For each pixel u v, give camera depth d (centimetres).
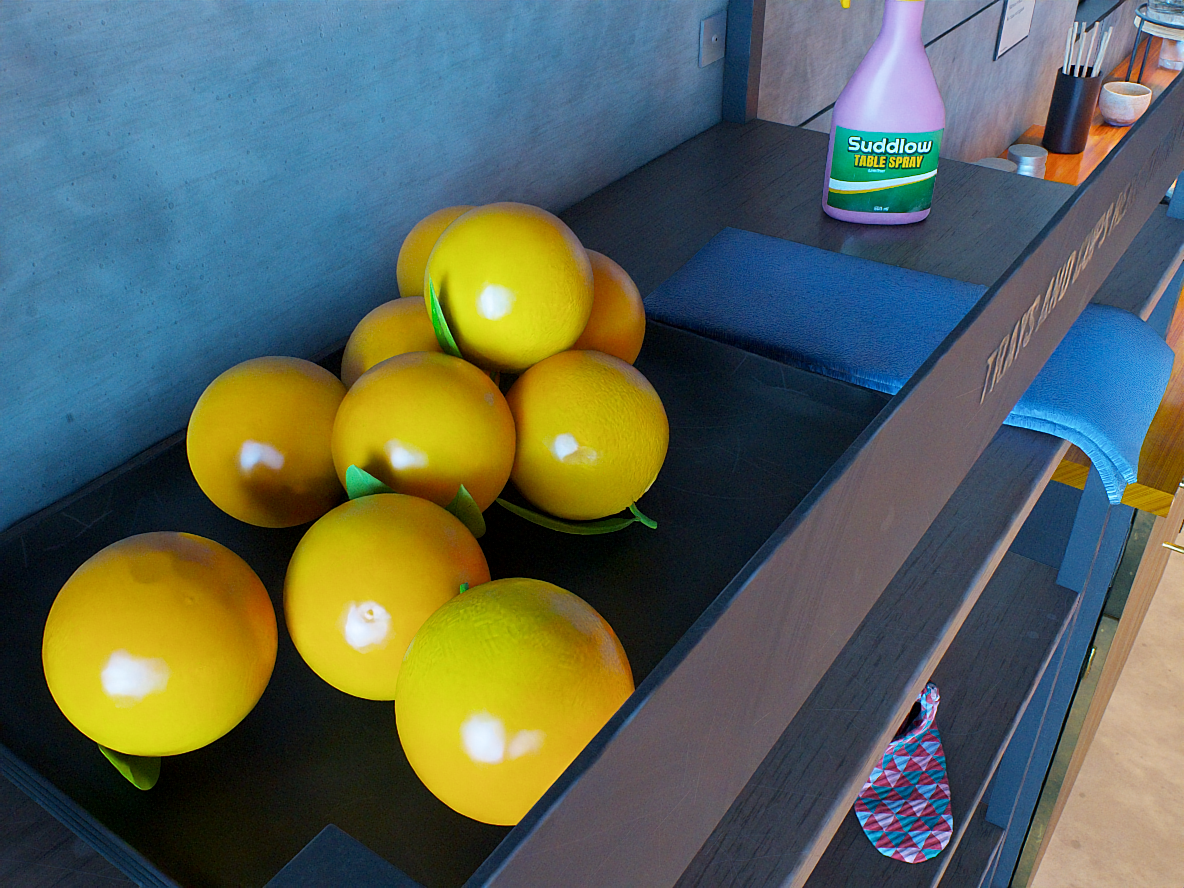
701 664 23.5
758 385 62.8
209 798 41.0
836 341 69.9
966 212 88.5
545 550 52.2
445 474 46.2
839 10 121.0
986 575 55.2
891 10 79.1
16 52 50.3
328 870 18.4
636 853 23.9
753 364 63.0
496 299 49.3
